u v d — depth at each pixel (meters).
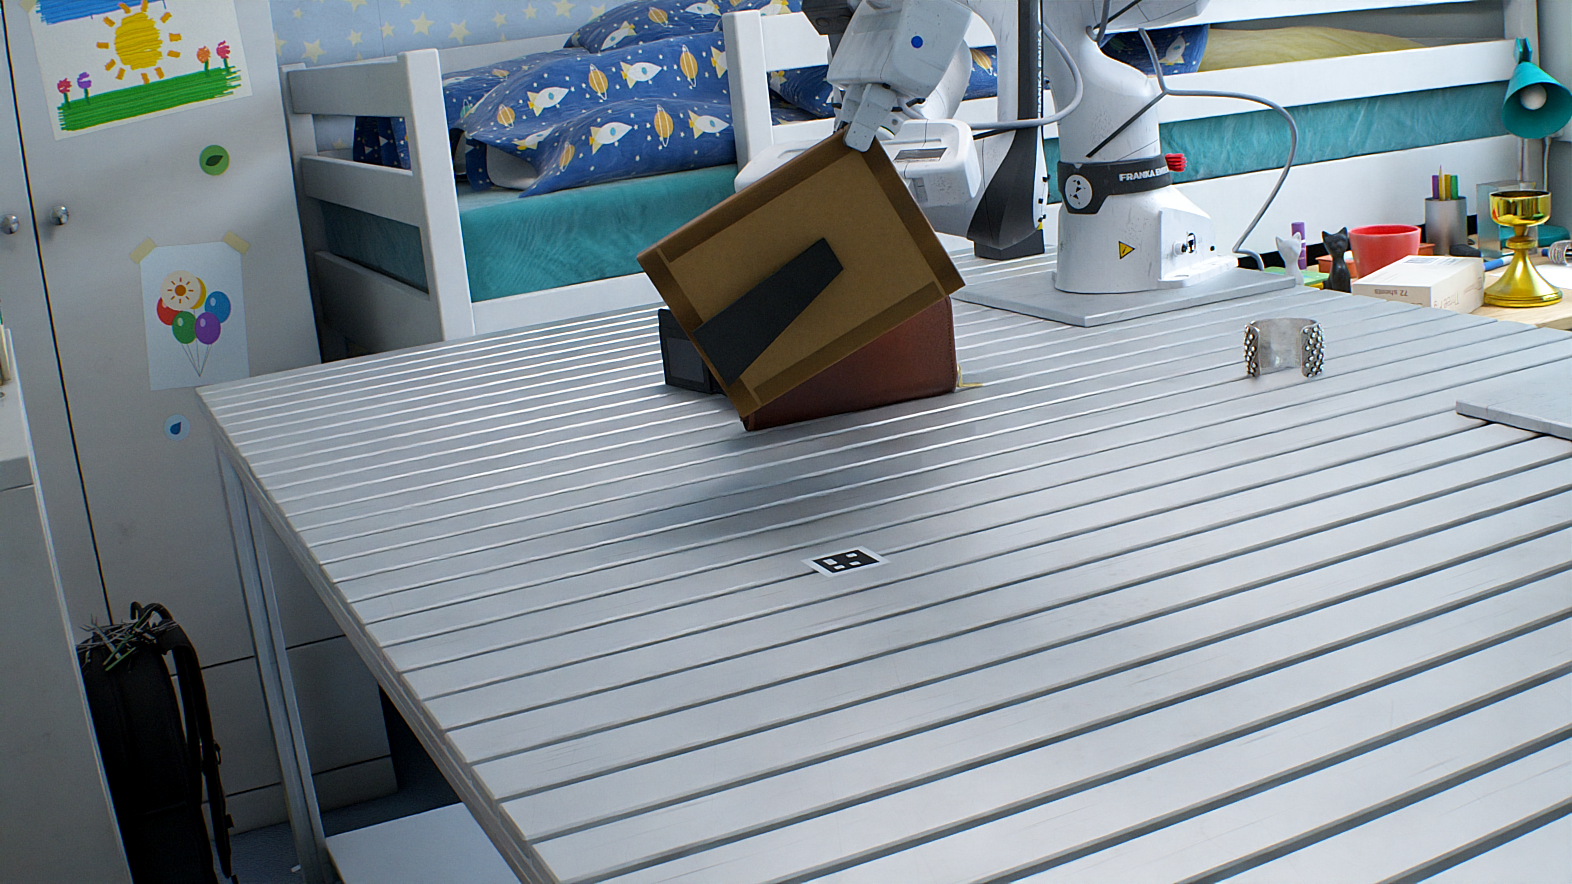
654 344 1.958
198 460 2.586
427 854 2.094
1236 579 1.046
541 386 1.799
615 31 2.978
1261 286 1.900
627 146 2.347
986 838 0.763
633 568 1.184
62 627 1.359
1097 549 1.127
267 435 1.707
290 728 2.082
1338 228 2.903
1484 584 0.991
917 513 1.243
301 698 2.722
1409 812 0.739
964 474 1.328
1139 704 0.885
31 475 1.328
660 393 1.709
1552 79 2.775
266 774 2.716
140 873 2.273
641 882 0.753
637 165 2.368
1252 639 0.952
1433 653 0.904
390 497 1.428
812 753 0.868
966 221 1.593
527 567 1.209
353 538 1.329
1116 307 1.842
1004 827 0.771
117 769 2.232
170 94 2.471
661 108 2.376
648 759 0.885
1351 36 3.110
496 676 1.011
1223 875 0.716
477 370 1.918
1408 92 2.944
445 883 2.016
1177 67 2.733
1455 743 0.798
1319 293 1.875
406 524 1.347
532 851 0.794
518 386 1.811
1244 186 2.798
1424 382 1.459
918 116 1.472
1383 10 3.401
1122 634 0.980
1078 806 0.783
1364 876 0.692
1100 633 0.995
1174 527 1.154
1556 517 1.090
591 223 2.348
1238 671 0.912
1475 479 1.185
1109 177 1.898
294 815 2.101
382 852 2.107
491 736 0.926
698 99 2.554
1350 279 2.557
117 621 2.570
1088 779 0.810
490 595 1.165
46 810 1.376
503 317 2.293
